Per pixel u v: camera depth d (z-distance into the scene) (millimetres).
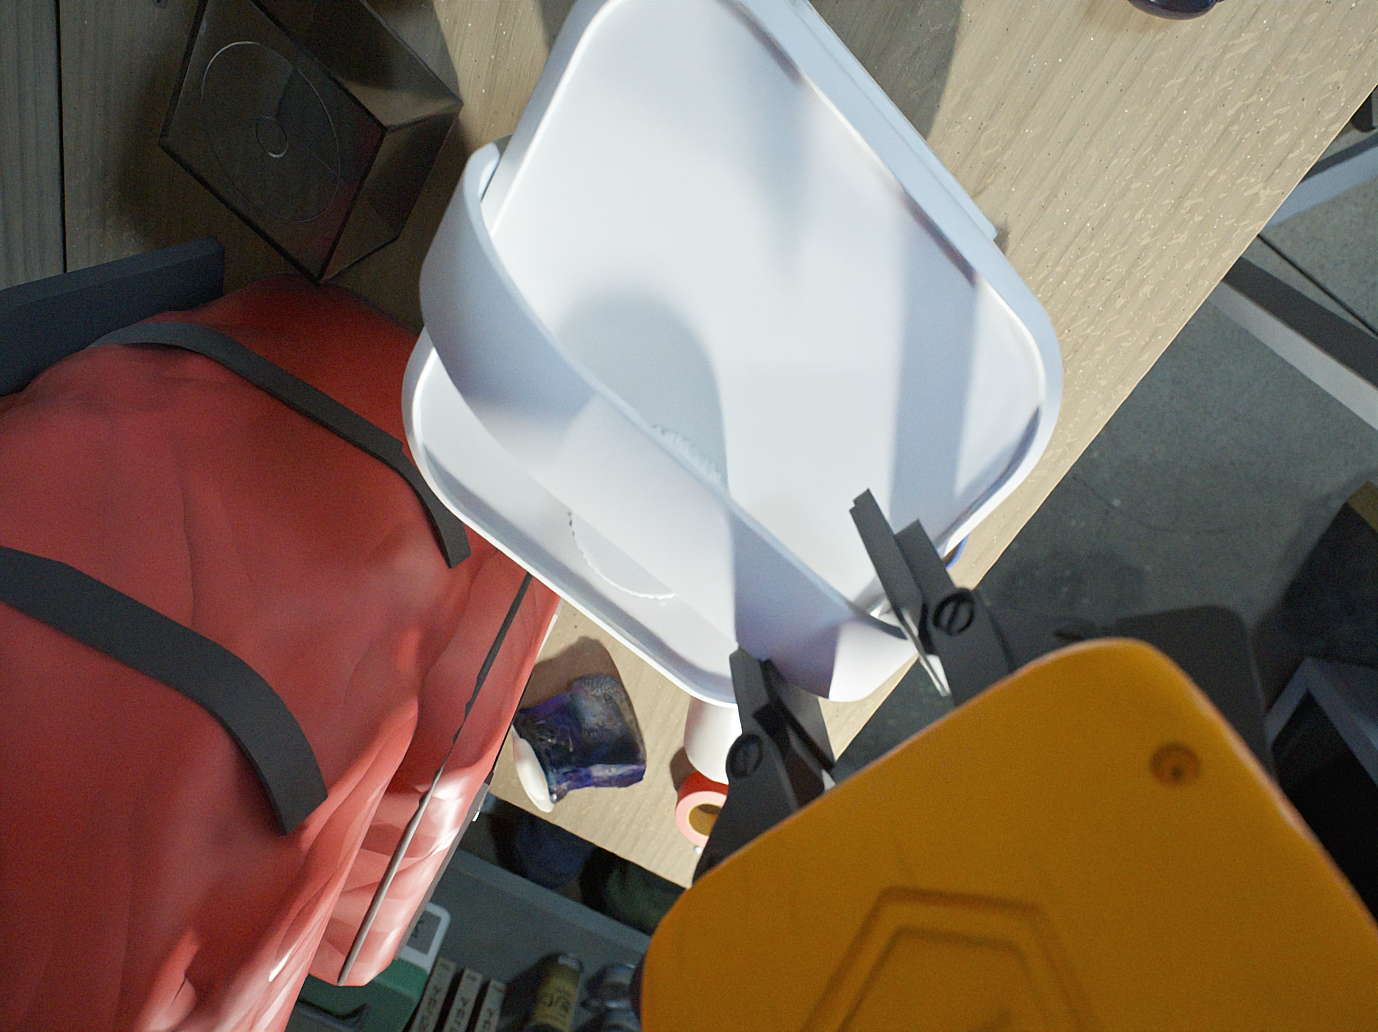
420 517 311
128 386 270
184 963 188
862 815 111
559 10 332
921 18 320
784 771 150
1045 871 91
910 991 93
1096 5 312
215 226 397
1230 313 792
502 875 1222
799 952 104
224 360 292
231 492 263
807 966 103
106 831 184
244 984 202
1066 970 84
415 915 381
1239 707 109
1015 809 98
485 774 319
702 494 146
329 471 290
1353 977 71
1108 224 353
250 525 258
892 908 100
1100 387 392
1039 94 329
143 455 252
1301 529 1298
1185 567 1359
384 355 355
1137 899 84
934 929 95
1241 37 312
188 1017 190
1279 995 73
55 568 210
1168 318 371
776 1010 102
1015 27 318
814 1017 99
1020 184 348
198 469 262
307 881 225
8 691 188
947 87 332
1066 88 327
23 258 399
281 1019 286
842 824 112
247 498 266
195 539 242
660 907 1580
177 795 196
